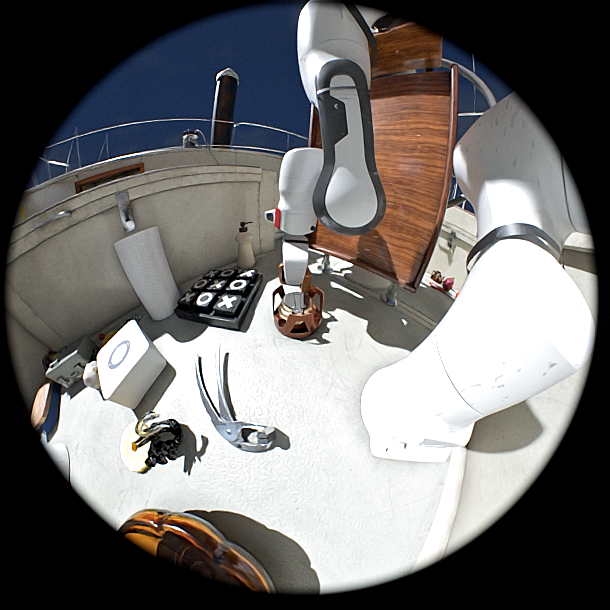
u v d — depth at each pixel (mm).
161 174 137
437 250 571
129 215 122
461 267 462
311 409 143
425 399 60
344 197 116
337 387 171
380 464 62
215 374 167
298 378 183
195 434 80
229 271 361
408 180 144
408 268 236
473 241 327
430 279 591
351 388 168
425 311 328
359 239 295
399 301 367
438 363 61
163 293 218
